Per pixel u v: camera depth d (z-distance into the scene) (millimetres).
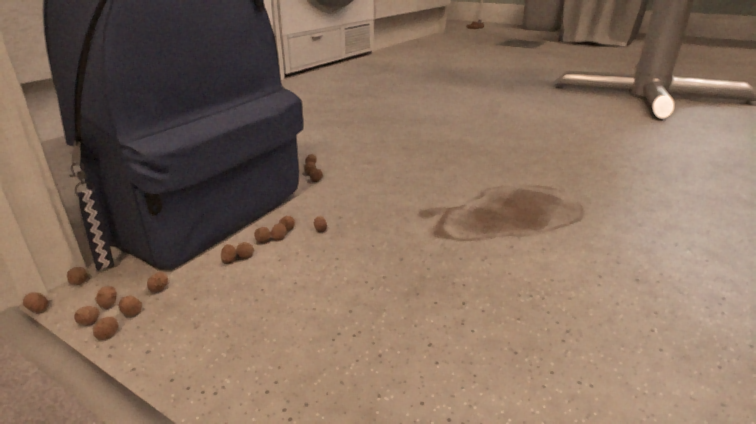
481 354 530
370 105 1417
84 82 541
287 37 1673
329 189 905
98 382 491
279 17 1624
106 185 632
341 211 827
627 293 625
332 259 696
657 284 643
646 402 473
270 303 608
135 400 472
